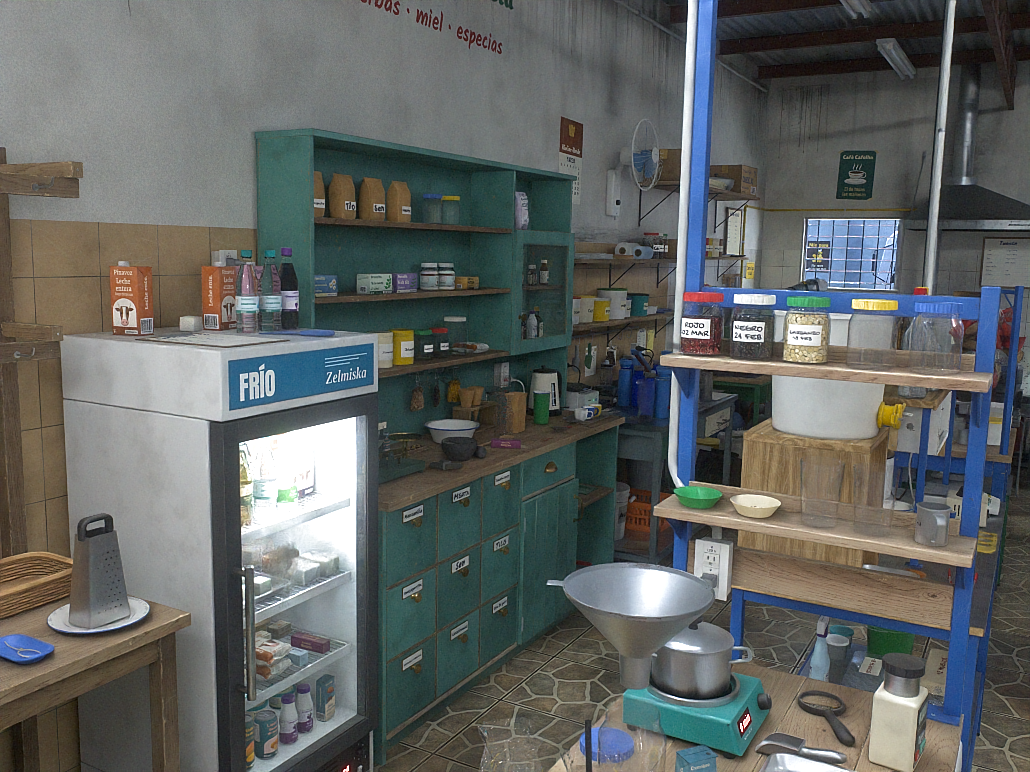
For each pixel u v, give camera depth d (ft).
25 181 6.679
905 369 5.434
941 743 5.380
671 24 20.248
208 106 9.463
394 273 11.365
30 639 6.384
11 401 7.668
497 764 10.163
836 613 7.560
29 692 5.949
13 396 7.680
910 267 26.268
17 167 7.206
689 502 5.988
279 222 9.935
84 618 6.678
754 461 7.836
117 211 8.647
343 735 8.863
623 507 16.295
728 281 25.274
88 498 8.111
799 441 7.631
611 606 4.745
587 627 13.926
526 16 14.834
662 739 5.364
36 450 8.148
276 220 9.953
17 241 7.832
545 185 15.122
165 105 9.007
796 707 5.777
